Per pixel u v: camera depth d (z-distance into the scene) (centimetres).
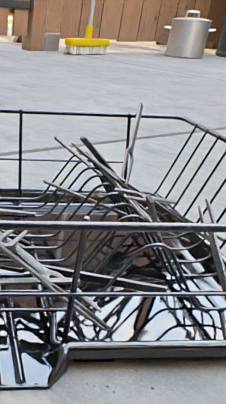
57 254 43.2
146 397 28.0
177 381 29.3
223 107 120.2
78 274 27.1
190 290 35.4
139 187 61.7
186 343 29.9
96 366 30.2
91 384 28.7
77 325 33.7
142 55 256.1
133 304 36.5
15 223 24.0
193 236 45.5
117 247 32.9
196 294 28.6
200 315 35.6
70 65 191.2
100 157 42.5
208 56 275.2
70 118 98.2
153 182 63.8
